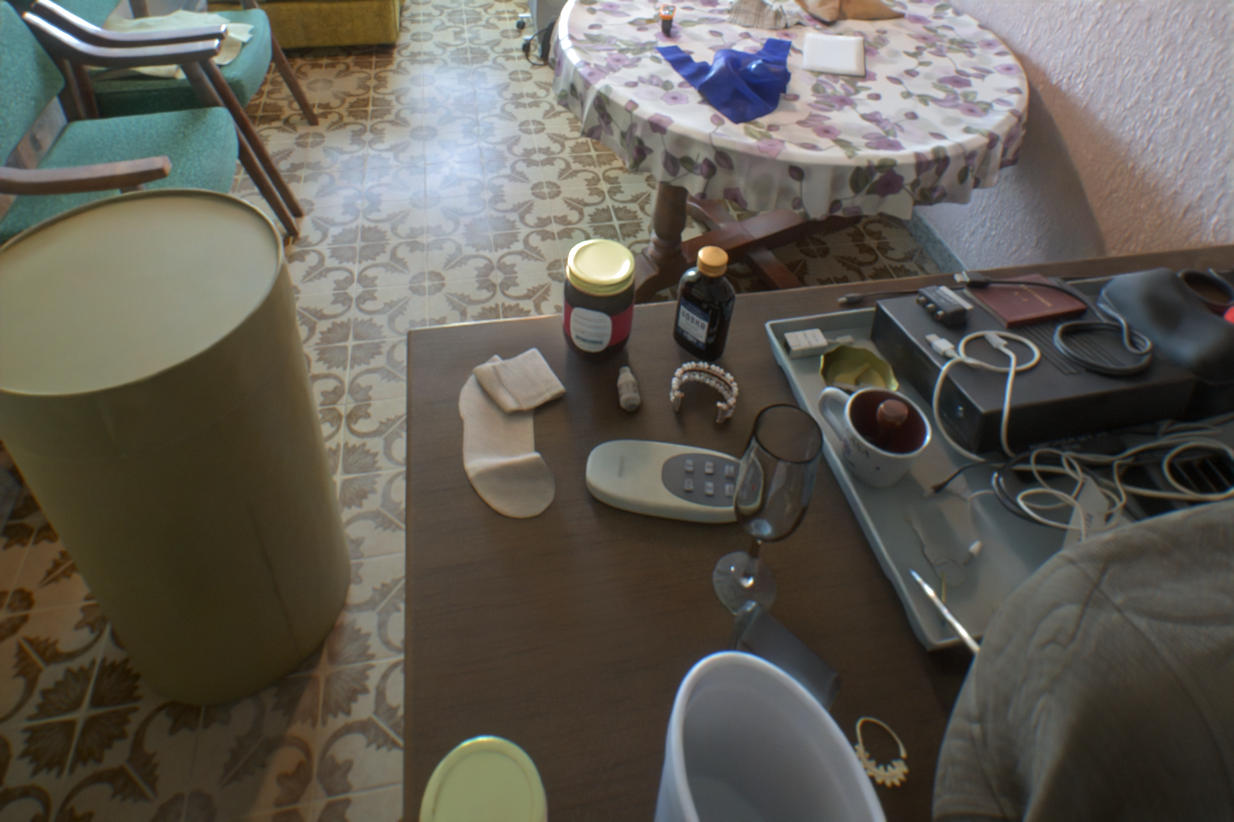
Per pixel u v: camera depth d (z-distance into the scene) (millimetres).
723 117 1712
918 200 1684
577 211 2625
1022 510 717
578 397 878
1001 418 767
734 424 860
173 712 1406
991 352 844
